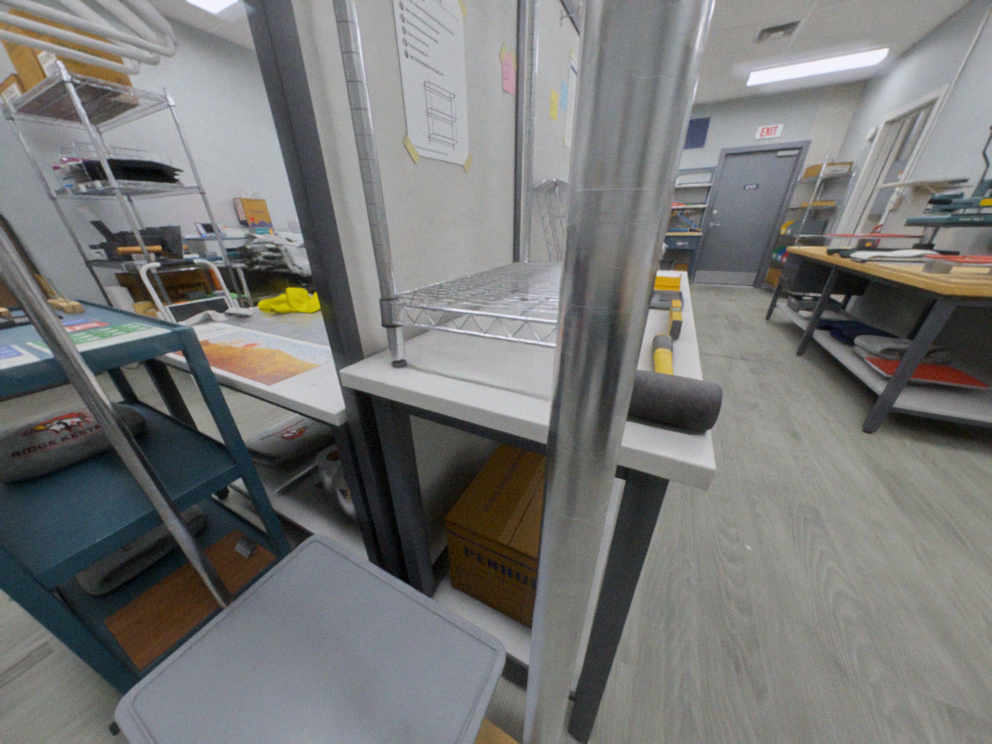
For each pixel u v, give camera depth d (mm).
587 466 103
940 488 1412
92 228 2585
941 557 1127
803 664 863
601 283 78
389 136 554
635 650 898
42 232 2384
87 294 2628
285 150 430
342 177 493
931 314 1511
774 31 3053
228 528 1083
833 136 4549
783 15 2852
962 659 867
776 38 3161
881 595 1017
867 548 1162
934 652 882
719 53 3482
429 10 574
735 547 1174
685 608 993
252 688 529
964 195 2139
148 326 734
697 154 5281
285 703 512
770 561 1124
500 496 810
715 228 5614
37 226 2361
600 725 765
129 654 763
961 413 1583
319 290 513
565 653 154
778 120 4728
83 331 708
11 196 2246
